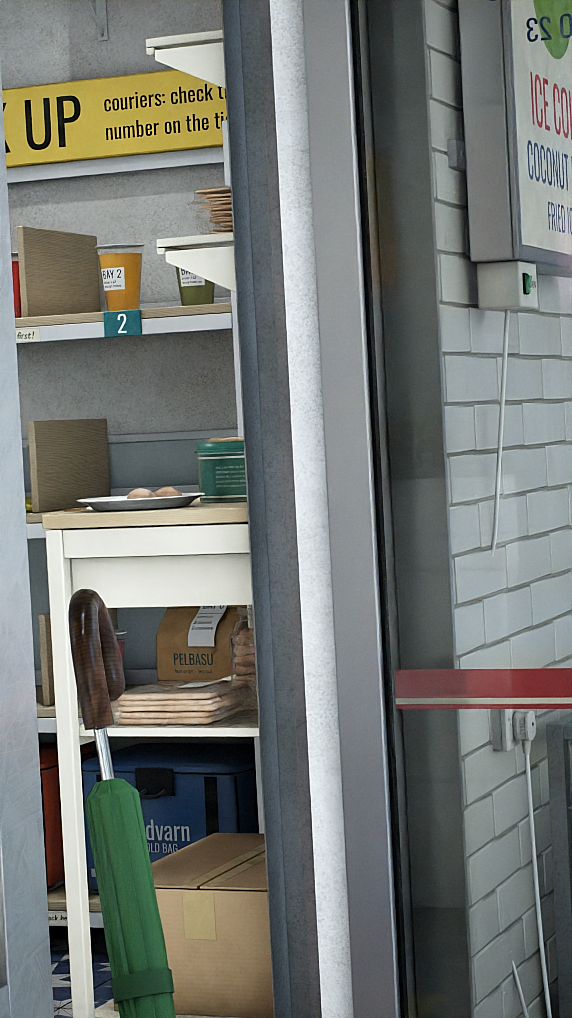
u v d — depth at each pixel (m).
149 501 3.165
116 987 1.772
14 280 4.259
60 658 3.191
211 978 3.200
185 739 4.487
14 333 1.965
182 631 4.224
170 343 4.456
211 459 3.315
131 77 4.408
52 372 4.552
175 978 3.221
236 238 2.997
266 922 3.165
